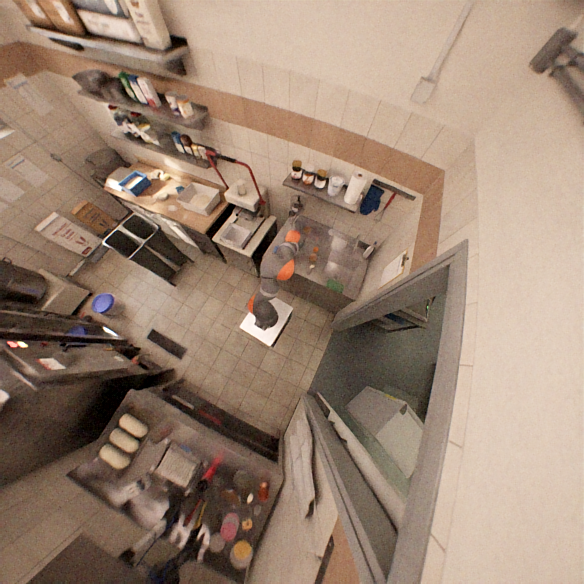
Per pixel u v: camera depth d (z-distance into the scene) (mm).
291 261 1151
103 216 2415
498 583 204
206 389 2121
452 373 431
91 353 1335
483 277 477
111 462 1089
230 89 1088
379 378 2352
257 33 800
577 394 224
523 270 374
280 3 685
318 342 2455
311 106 1012
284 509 992
